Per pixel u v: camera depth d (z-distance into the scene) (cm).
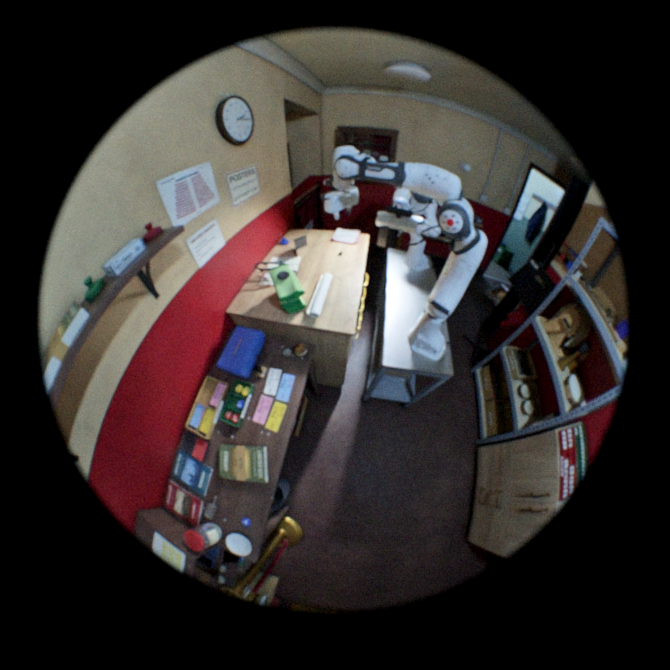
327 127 147.9
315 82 86.0
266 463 58.3
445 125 113.6
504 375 129.9
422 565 50.9
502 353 115.4
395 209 73.4
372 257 276.1
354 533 78.6
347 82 89.9
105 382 28.3
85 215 15.1
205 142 44.1
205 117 36.1
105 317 29.1
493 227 190.2
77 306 15.9
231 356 80.0
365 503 94.6
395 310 107.0
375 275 248.0
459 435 121.1
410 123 125.3
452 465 105.8
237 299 98.1
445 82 52.7
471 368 160.1
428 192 44.8
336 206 69.2
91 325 17.4
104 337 29.0
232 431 65.7
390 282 122.7
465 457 107.9
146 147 23.1
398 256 143.7
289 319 89.0
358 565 58.7
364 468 112.5
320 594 38.0
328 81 87.9
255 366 86.1
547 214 149.7
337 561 61.9
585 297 41.0
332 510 91.6
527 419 77.7
